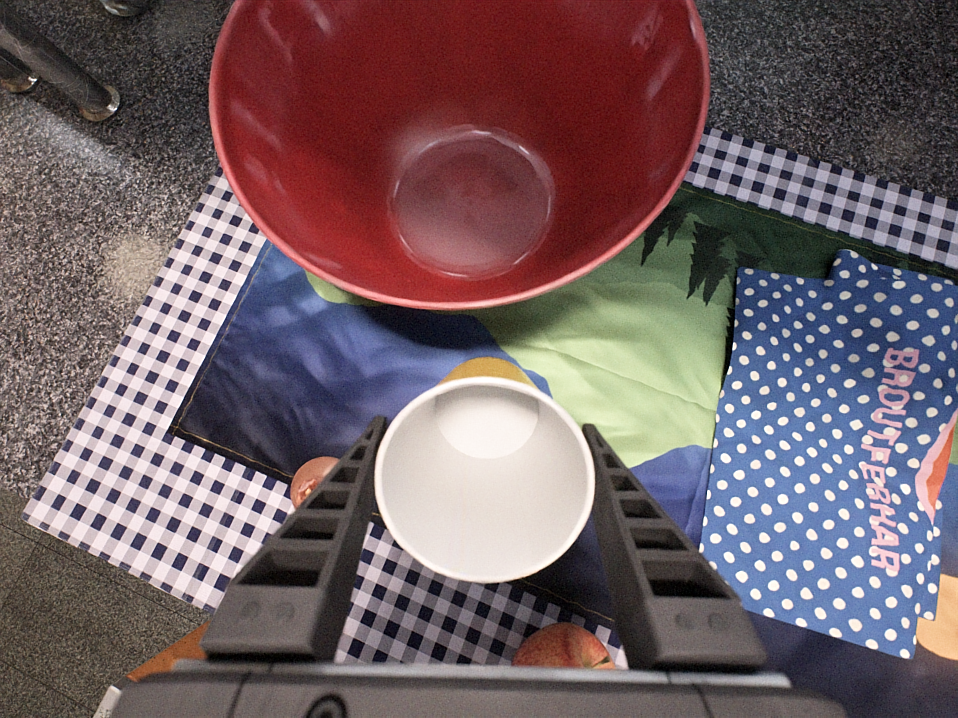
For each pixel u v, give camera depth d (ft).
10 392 1.209
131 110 1.373
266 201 0.803
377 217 1.196
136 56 1.413
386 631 1.043
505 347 1.163
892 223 1.182
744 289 1.136
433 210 1.230
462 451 0.767
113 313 1.241
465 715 0.258
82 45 1.432
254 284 1.232
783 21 1.325
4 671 3.726
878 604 0.932
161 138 1.348
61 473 1.153
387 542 1.084
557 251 1.116
